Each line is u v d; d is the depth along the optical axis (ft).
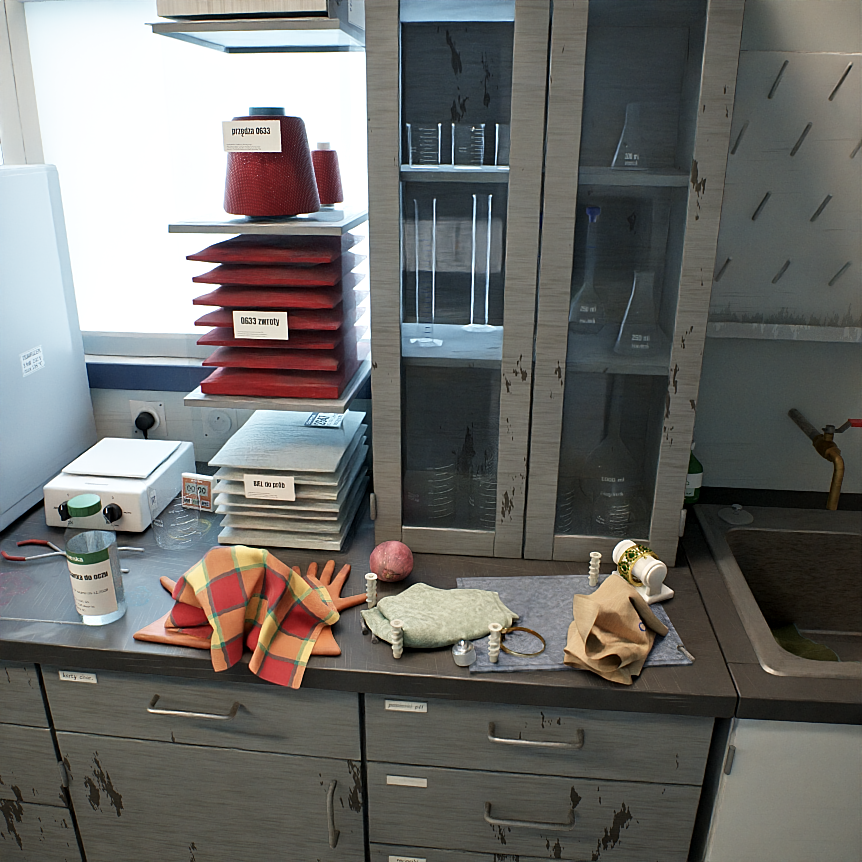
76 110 5.208
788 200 4.779
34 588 4.225
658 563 4.057
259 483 4.474
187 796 4.144
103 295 5.661
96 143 5.274
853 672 3.575
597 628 3.726
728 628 3.936
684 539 4.809
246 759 4.000
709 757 4.014
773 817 3.783
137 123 5.199
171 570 4.426
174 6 3.671
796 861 3.872
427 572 4.436
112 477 4.916
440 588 4.281
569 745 3.605
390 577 4.202
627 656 3.478
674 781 3.762
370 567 4.294
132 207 5.408
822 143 4.642
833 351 5.123
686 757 3.703
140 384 5.696
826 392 5.225
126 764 4.109
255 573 3.730
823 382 5.203
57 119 5.242
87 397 5.602
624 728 3.678
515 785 3.872
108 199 5.405
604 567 4.496
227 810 4.149
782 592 5.039
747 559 4.994
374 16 3.628
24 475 4.882
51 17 5.008
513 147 3.773
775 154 4.694
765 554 4.971
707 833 3.955
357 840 4.125
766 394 5.274
